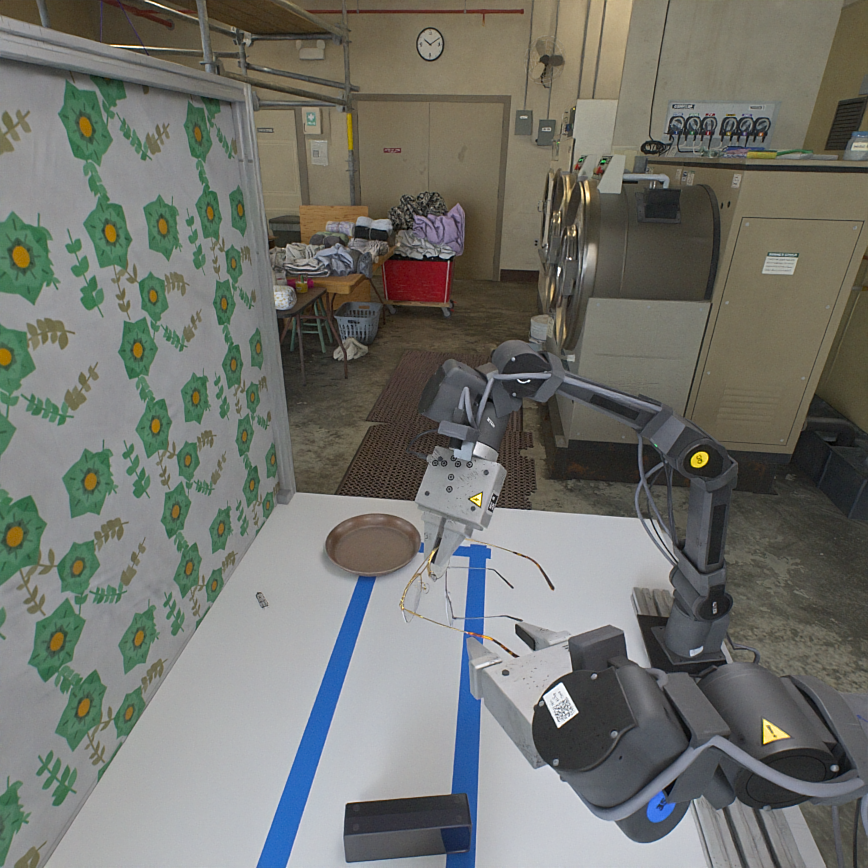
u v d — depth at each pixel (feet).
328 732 2.745
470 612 3.481
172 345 2.869
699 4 12.206
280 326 17.597
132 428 2.588
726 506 2.597
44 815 2.199
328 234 17.404
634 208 8.426
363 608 3.493
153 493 2.789
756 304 8.302
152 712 2.824
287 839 2.316
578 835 2.352
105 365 2.377
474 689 1.493
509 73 21.926
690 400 9.091
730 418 9.125
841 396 11.076
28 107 1.907
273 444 4.342
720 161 8.373
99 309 2.318
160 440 2.819
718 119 12.966
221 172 3.253
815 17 12.091
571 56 21.458
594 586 3.714
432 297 19.277
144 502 2.719
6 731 1.989
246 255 3.652
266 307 3.859
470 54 21.783
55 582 2.175
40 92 1.953
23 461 1.985
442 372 2.168
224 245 3.347
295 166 24.307
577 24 20.990
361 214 19.602
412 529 4.111
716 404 9.069
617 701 1.008
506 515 4.423
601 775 0.965
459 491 2.182
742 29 12.319
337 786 2.513
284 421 4.275
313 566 3.837
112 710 2.579
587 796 1.027
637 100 13.126
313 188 24.651
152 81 2.412
